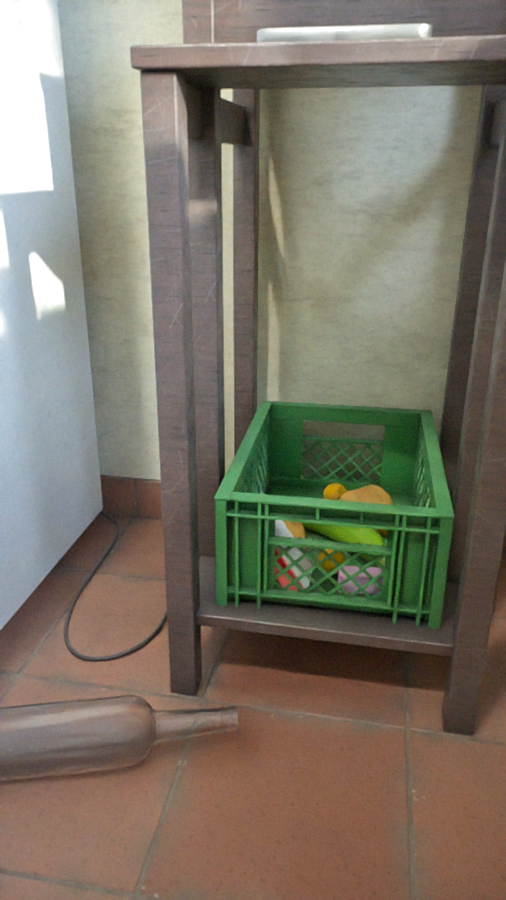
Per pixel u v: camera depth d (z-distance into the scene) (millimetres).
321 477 1142
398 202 1026
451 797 738
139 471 1280
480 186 947
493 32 677
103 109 1054
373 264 1065
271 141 1027
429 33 585
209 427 887
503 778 762
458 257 1039
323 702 864
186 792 741
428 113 976
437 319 1078
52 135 972
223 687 888
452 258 1041
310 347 1132
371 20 691
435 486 828
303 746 799
